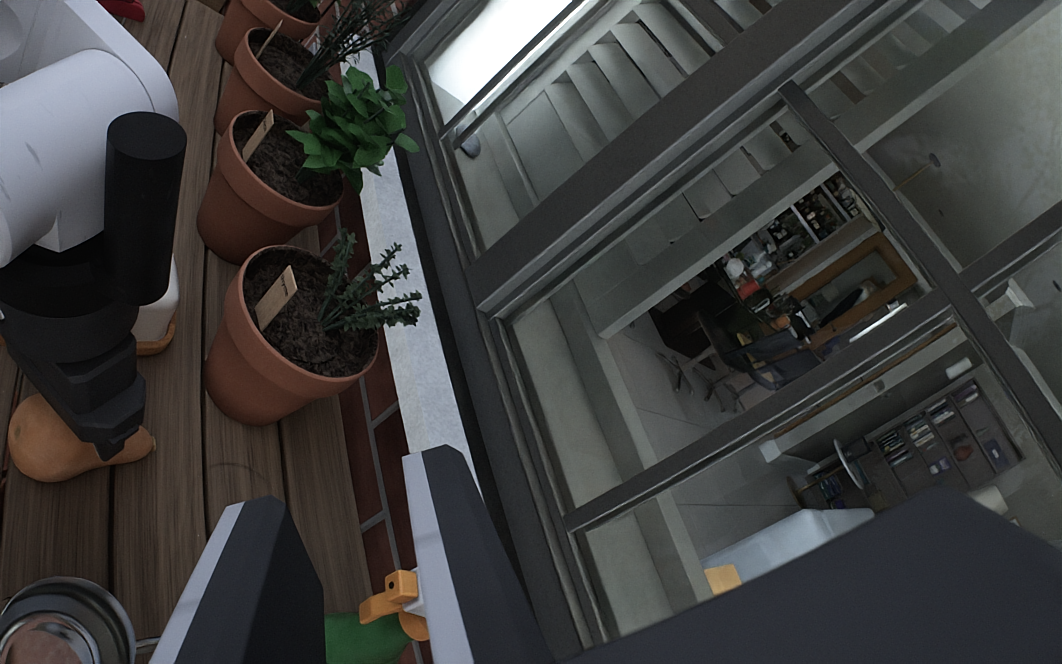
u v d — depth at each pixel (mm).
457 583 52
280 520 77
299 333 526
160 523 433
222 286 624
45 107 199
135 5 710
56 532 362
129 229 235
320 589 86
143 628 375
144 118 225
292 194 628
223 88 817
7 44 229
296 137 626
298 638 67
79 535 375
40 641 312
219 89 823
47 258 242
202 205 625
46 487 373
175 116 269
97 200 238
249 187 564
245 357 470
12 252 196
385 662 406
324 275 583
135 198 224
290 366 467
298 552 80
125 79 236
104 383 321
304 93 767
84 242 249
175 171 230
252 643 52
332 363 538
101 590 310
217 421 530
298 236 774
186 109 727
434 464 81
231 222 603
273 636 59
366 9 669
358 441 734
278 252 535
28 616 313
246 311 460
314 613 78
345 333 574
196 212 650
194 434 503
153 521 429
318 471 591
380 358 746
